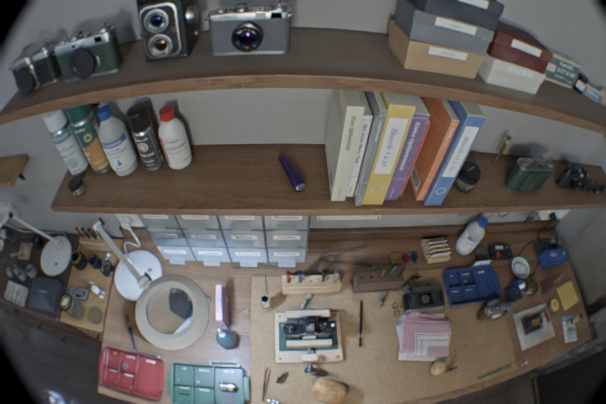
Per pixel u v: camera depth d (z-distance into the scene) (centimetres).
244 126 70.6
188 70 40.2
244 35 39.1
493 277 98.9
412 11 37.6
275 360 80.5
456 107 50.6
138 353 73.6
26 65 34.0
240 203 63.3
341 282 98.0
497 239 112.1
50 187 80.1
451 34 39.1
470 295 95.6
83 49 35.2
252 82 40.2
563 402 100.1
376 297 95.2
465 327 88.5
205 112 66.4
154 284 53.8
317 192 66.4
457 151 53.5
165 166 68.4
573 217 116.9
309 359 77.4
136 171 66.9
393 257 103.3
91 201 60.2
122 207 60.1
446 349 81.1
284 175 68.8
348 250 105.7
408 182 70.2
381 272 93.3
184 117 66.8
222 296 81.9
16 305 75.7
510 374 76.5
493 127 73.1
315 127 72.3
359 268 101.9
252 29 38.1
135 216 89.4
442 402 133.9
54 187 80.3
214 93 62.8
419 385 76.6
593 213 117.0
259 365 79.1
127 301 86.2
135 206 60.6
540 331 85.0
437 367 76.1
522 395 130.0
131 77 39.4
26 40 40.1
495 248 106.4
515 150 80.0
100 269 91.2
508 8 46.4
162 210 61.1
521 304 93.5
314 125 71.8
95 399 114.2
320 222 102.8
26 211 89.5
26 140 62.8
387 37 52.4
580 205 71.0
